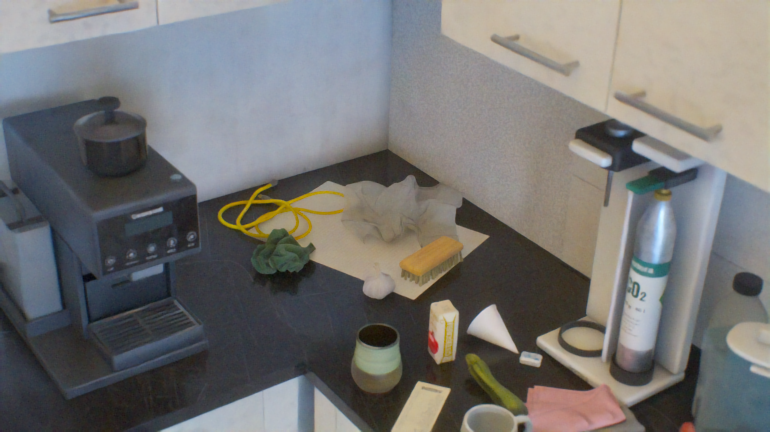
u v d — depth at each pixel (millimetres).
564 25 1504
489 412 1664
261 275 2121
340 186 2453
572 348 1883
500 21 1612
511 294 2090
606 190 1765
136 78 2150
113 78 2120
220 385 1821
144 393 1796
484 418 1673
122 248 1708
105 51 2086
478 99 2292
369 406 1785
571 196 2120
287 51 2334
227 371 1854
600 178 2039
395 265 2168
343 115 2503
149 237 1729
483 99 2278
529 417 1737
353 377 1808
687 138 1378
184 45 2181
